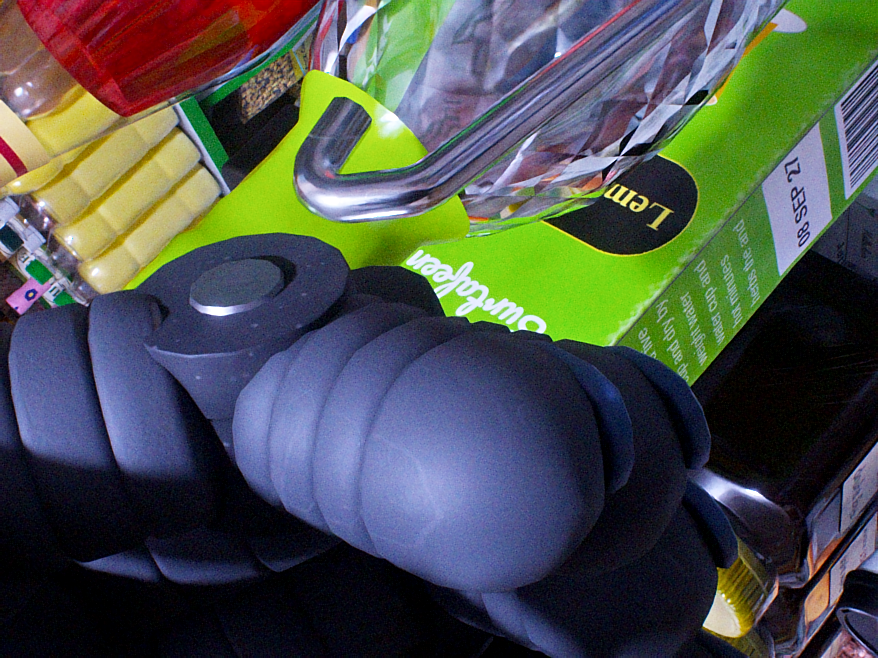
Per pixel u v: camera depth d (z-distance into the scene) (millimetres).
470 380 87
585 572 109
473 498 84
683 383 109
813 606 638
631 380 108
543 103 208
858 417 537
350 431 89
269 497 97
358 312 97
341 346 93
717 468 536
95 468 94
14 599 101
